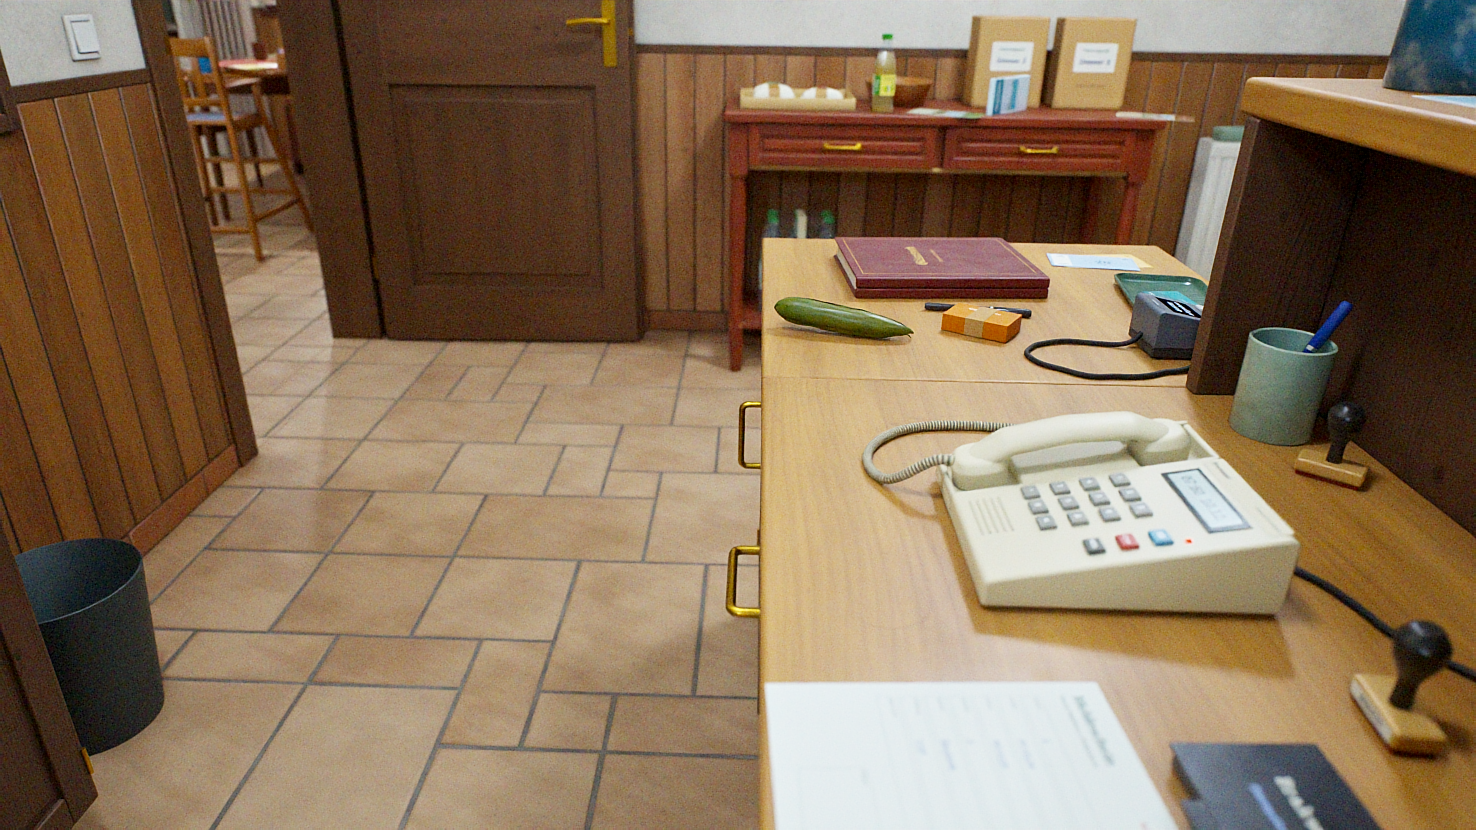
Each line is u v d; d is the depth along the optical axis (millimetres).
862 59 3042
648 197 3247
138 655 1549
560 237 3160
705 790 1488
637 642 1819
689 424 2717
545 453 2539
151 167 2058
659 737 1591
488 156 3050
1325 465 843
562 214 3128
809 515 785
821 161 2783
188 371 2211
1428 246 833
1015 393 1025
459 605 1919
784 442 909
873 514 787
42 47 1745
